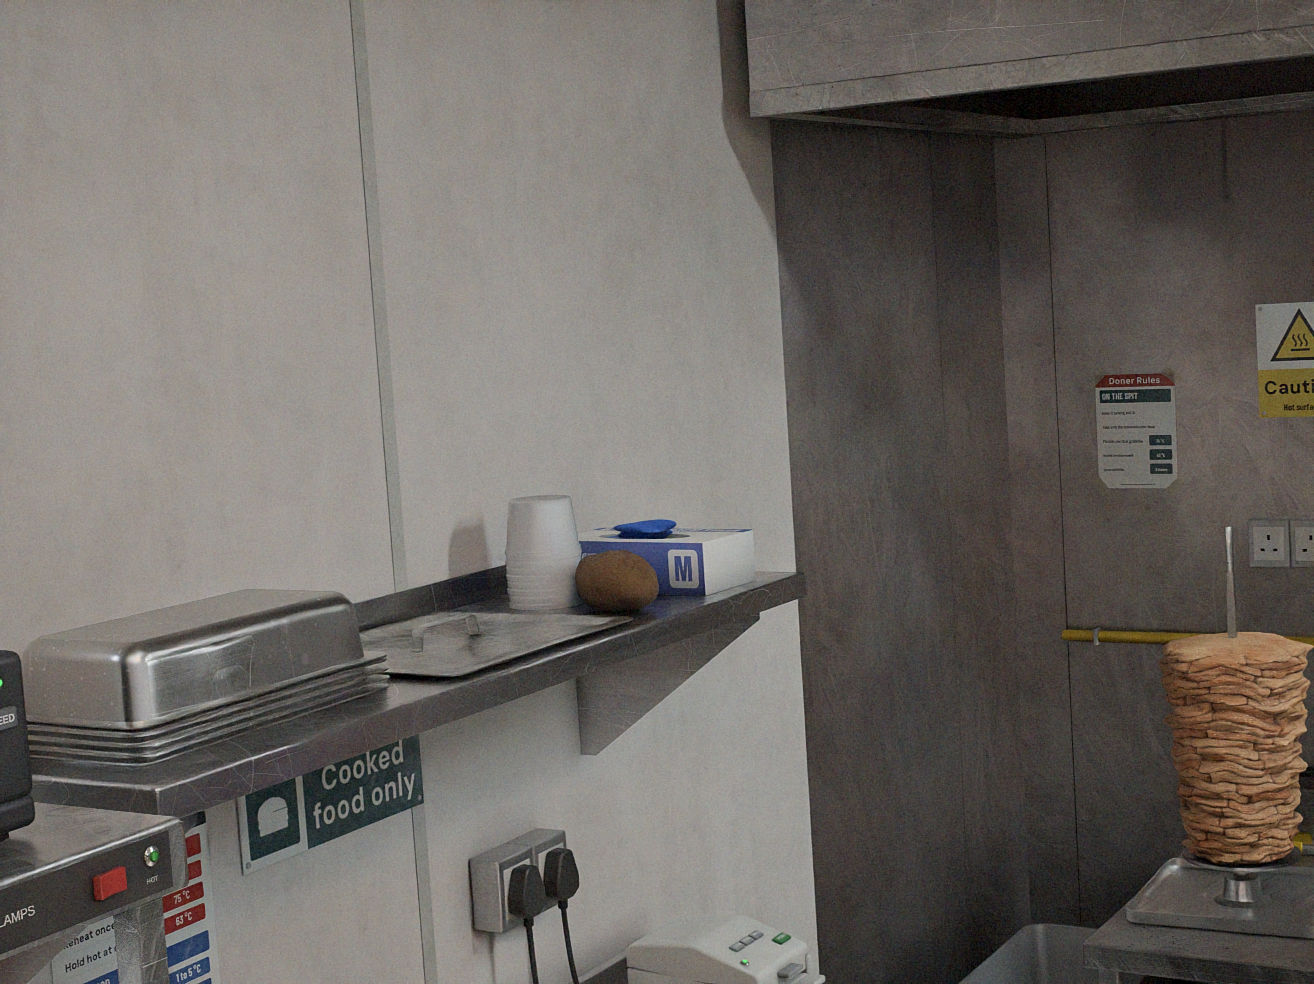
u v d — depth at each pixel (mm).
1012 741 3894
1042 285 3814
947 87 2749
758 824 3020
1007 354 3864
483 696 1923
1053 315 3810
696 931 2529
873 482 3369
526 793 2508
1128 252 3723
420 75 2336
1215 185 3629
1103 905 3891
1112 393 3766
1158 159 3676
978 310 3762
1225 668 3069
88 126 1904
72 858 1337
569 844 2588
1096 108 3718
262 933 2100
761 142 3042
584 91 2629
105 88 1923
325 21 2194
